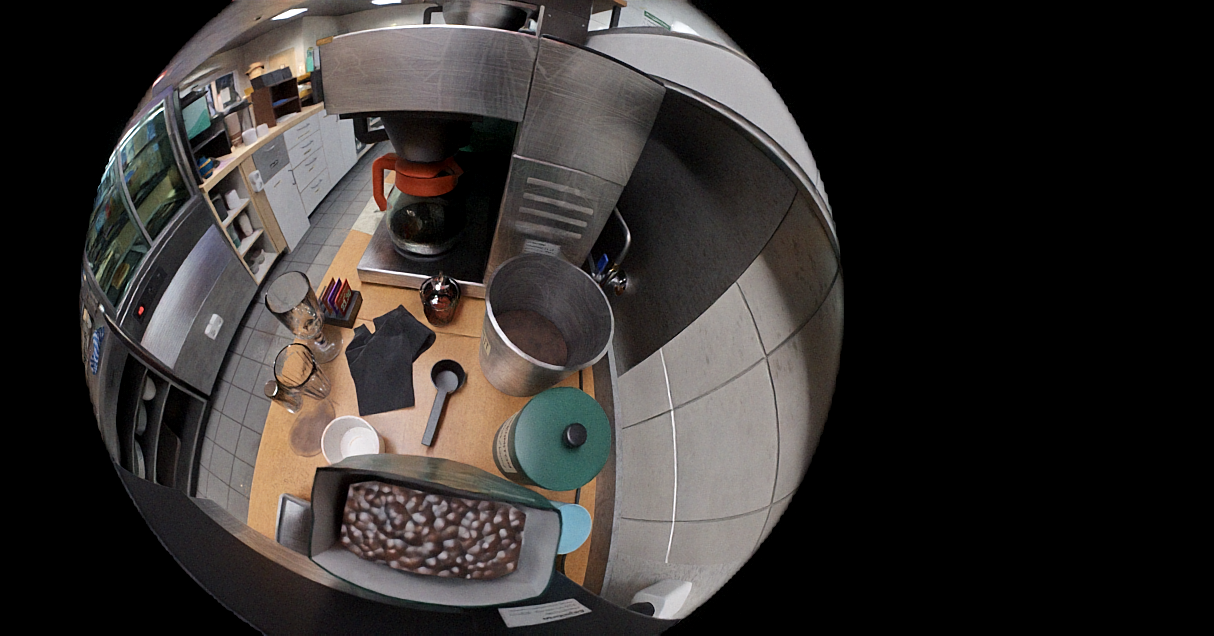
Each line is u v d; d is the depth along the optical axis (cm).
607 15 43.0
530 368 28.9
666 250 29.0
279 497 24.7
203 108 56.7
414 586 9.4
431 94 21.5
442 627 6.1
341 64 17.7
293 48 296.9
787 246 8.6
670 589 6.9
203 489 67.8
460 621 6.9
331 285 42.7
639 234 36.1
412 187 38.4
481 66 18.4
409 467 15.7
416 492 14.6
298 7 150.9
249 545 8.4
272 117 111.0
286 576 6.8
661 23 39.6
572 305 39.4
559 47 15.0
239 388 110.5
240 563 5.2
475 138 67.7
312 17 248.2
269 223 138.0
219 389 106.7
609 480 29.6
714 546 7.1
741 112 7.3
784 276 9.4
